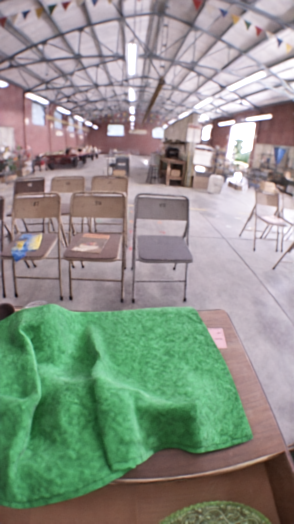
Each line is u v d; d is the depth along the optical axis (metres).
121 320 0.464
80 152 10.068
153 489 0.162
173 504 0.141
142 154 28.533
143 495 0.153
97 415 0.221
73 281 1.703
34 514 0.100
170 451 0.220
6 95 6.883
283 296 1.682
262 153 10.486
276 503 0.115
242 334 1.295
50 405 0.228
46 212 1.413
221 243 2.626
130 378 0.332
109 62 8.311
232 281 1.871
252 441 0.222
